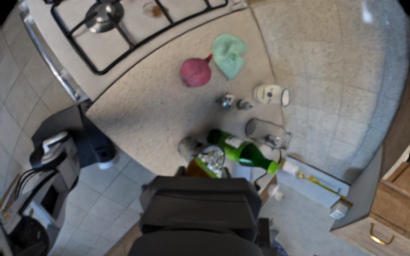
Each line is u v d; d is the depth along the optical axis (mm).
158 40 289
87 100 707
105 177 1058
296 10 257
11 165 358
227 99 386
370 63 183
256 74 479
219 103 422
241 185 122
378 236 153
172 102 334
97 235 1104
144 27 253
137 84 269
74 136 686
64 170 352
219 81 394
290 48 393
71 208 866
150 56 262
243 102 352
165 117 337
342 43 226
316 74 389
